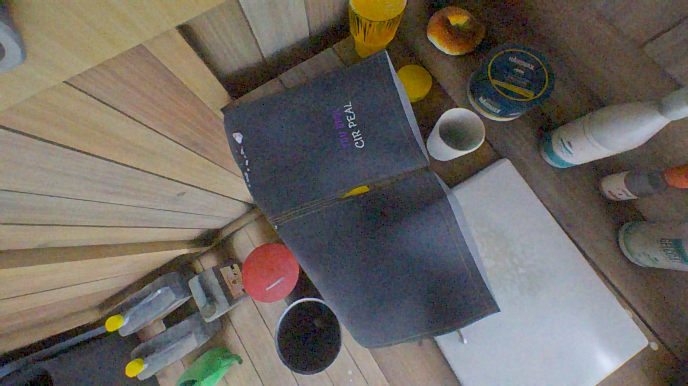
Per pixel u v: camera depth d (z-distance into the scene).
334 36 0.499
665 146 0.369
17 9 0.190
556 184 0.371
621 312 0.309
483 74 0.358
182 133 0.481
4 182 0.358
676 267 0.303
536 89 0.354
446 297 0.302
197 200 0.765
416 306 0.306
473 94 0.388
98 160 0.420
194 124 0.479
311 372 0.814
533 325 0.305
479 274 0.315
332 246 0.340
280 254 0.907
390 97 0.386
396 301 0.312
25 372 0.780
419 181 0.362
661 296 0.336
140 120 0.401
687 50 0.341
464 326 0.284
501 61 0.365
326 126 0.382
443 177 0.372
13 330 0.797
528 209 0.338
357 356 1.092
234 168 0.729
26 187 0.385
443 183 0.353
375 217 0.342
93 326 1.111
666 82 0.332
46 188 0.408
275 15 0.384
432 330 0.292
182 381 0.904
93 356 0.898
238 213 1.118
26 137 0.323
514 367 0.294
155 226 0.754
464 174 0.373
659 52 0.363
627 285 0.339
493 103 0.364
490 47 0.426
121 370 0.955
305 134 0.379
